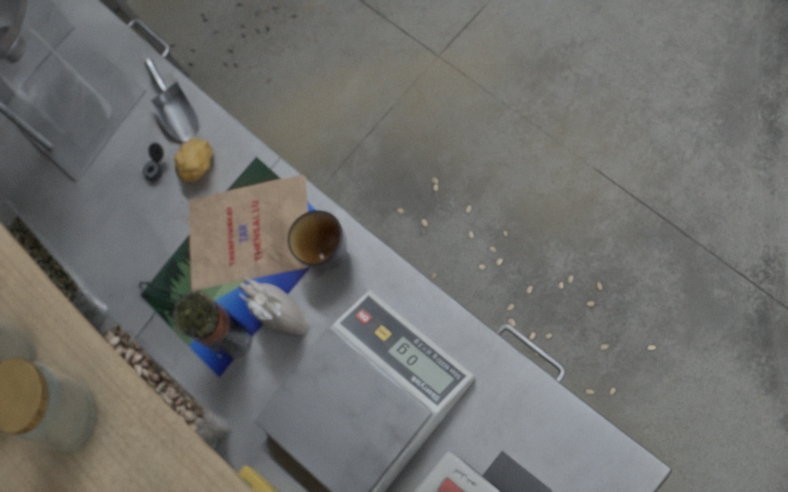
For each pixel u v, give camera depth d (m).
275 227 1.725
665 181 2.661
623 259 2.613
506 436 1.647
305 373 1.604
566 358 2.554
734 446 2.507
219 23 2.778
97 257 1.714
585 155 2.677
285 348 1.678
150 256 1.715
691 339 2.567
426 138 2.688
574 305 2.585
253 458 1.634
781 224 2.636
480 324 1.689
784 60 2.742
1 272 1.146
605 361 2.553
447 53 2.747
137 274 1.707
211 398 1.656
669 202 2.648
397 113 2.706
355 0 2.789
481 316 2.578
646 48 2.749
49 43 1.814
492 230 2.630
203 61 2.749
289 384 1.600
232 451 1.636
